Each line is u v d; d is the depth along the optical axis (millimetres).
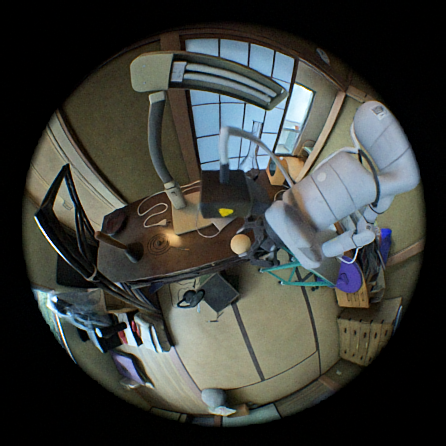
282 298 1056
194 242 384
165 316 954
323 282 511
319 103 932
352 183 60
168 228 406
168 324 911
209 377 561
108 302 897
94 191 644
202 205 83
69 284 448
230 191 88
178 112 503
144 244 375
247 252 235
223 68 86
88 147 349
